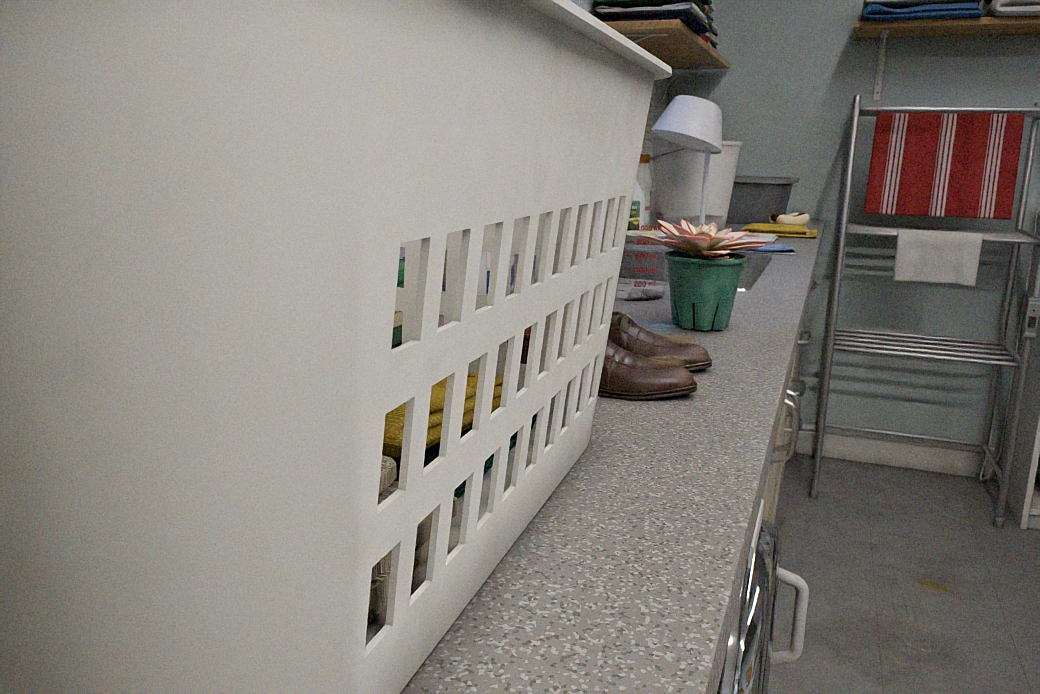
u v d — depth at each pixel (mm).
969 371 2995
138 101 178
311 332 222
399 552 307
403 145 245
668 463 610
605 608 414
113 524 211
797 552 2440
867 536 2553
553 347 465
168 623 226
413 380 287
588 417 606
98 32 171
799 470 3079
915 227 2807
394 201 247
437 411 556
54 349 193
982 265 2911
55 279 187
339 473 250
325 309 225
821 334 3150
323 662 268
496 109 310
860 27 2666
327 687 274
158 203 186
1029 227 2838
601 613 410
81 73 173
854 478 3014
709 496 553
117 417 201
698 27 2221
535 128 358
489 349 359
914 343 2804
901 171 2705
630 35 2215
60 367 195
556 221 419
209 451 213
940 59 2830
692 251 1070
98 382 197
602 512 524
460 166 289
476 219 313
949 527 2629
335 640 271
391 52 227
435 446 604
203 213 192
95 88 174
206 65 182
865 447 3163
